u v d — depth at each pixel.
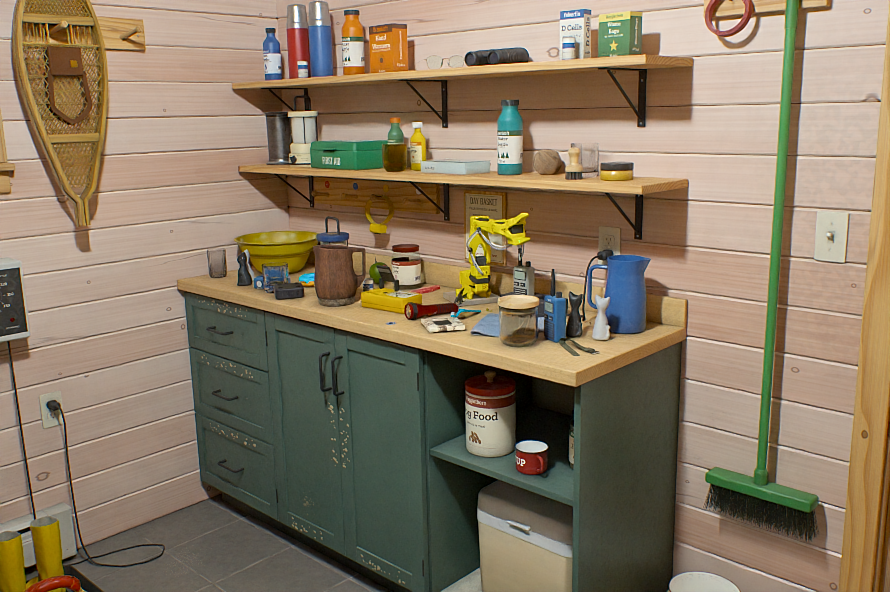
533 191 2.511
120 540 2.947
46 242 2.678
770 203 2.017
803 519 2.048
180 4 2.905
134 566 2.774
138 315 2.940
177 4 2.897
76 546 2.883
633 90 2.217
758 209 2.040
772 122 1.982
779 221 1.959
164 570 2.745
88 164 2.616
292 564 2.765
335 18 2.970
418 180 2.491
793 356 2.044
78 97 2.577
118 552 2.866
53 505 2.801
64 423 2.694
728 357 2.158
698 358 2.217
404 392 2.302
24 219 2.620
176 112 2.945
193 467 3.182
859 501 1.974
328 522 2.658
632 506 2.155
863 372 1.919
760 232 2.046
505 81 2.501
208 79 3.019
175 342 3.059
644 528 2.220
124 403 2.944
